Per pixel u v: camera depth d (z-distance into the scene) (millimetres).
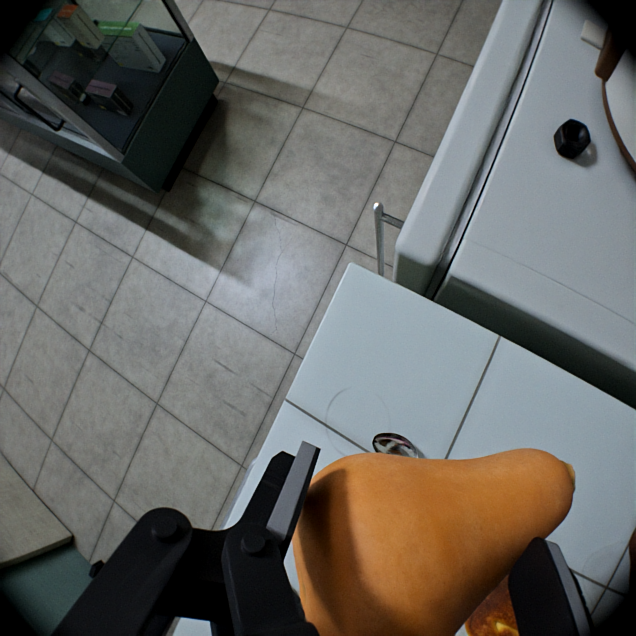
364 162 1271
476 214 357
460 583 97
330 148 1307
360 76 1328
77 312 1442
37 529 1196
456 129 378
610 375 353
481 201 358
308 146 1327
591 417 307
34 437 1404
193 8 1579
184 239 1379
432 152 1225
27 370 1461
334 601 95
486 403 329
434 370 343
